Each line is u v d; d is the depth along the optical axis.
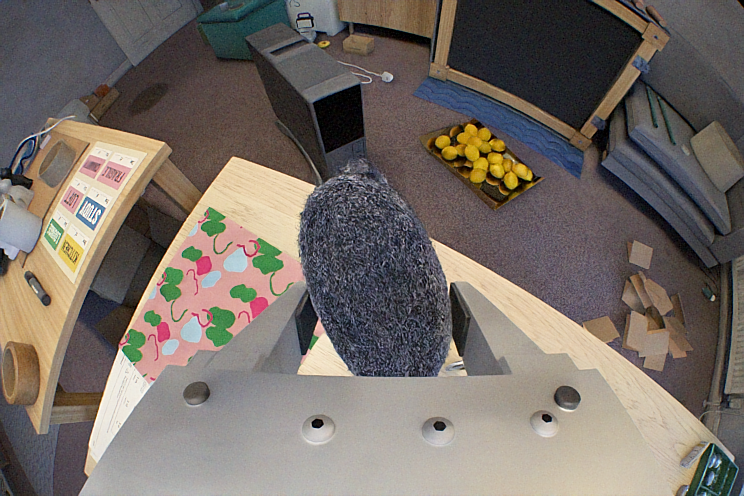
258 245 0.352
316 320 0.144
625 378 0.298
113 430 0.309
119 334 0.692
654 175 0.741
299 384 0.059
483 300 0.118
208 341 0.333
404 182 1.064
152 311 0.345
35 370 0.246
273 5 1.002
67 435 0.938
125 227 0.737
